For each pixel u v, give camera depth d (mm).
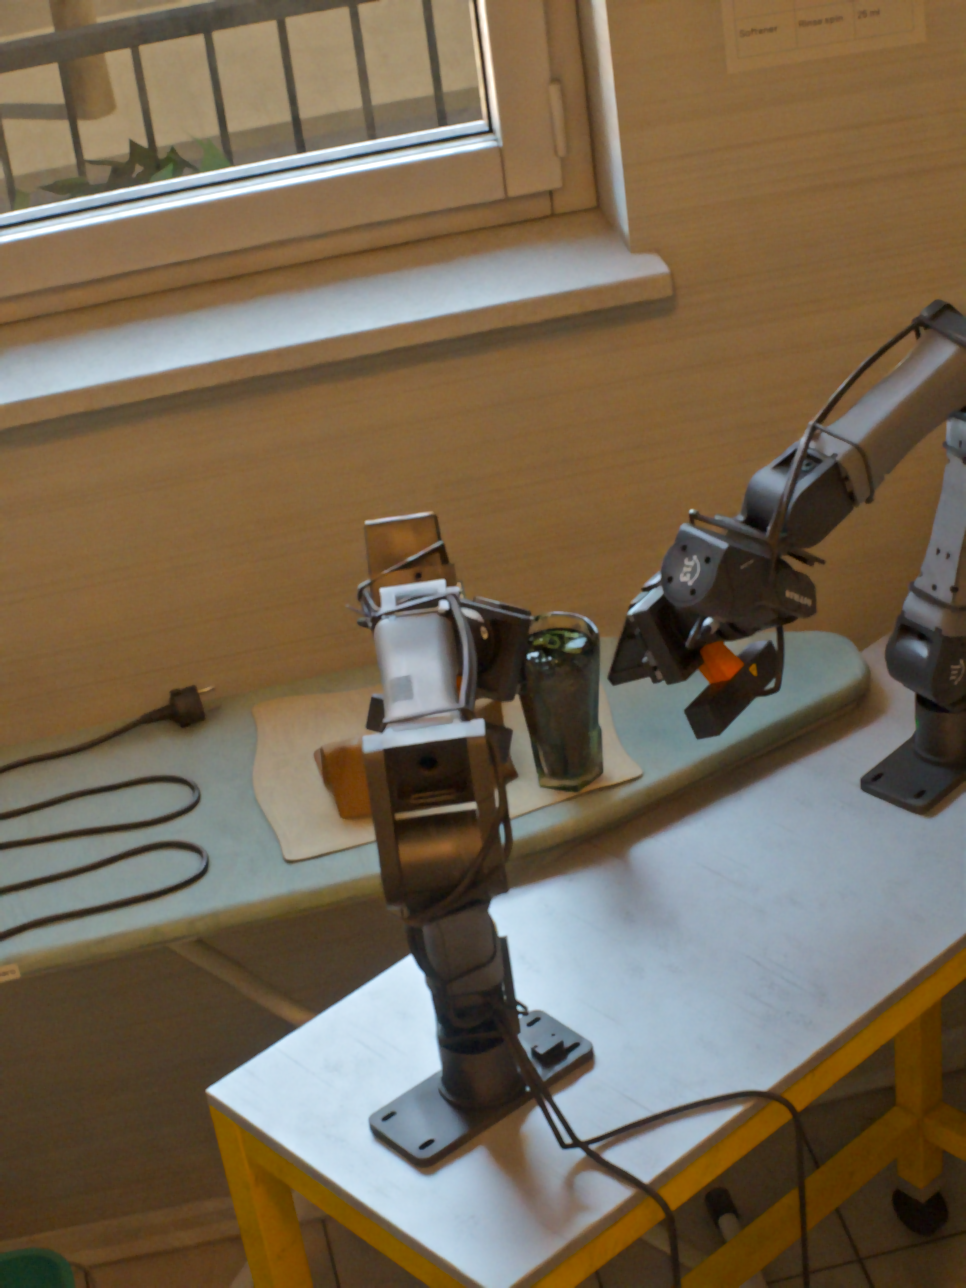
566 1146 2066
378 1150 2105
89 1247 3186
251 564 2765
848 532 2899
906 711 2536
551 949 2296
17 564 2707
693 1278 2793
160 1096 3103
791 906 2308
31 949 2320
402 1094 2144
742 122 2624
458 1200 2047
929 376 2225
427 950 1980
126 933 2329
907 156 2680
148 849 2424
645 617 2230
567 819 2397
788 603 2197
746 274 2712
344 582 2800
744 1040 2168
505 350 2700
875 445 2199
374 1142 2114
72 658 2777
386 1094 2161
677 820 2432
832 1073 2177
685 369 2754
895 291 2758
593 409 2756
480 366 2704
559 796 2423
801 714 2501
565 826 2393
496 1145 2095
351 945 3046
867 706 2550
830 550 2906
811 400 2805
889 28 2602
